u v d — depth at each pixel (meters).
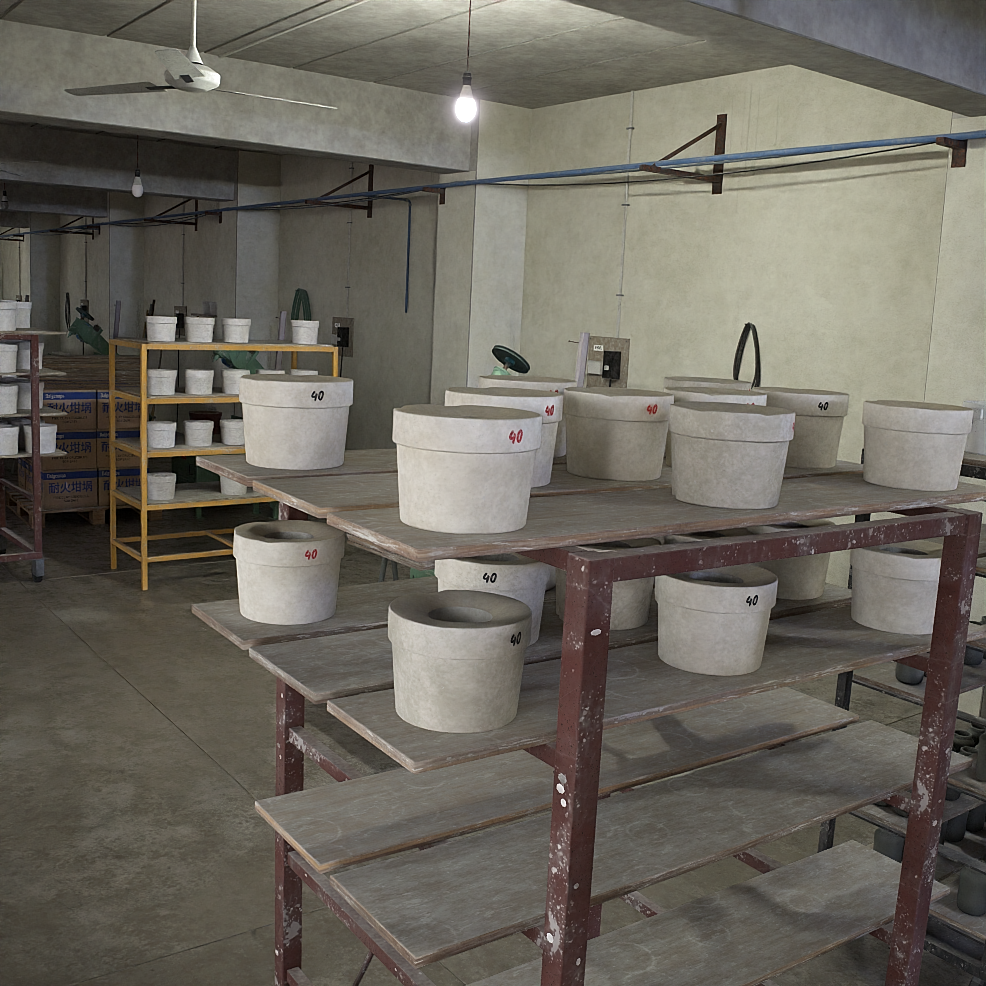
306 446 1.664
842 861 2.035
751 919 1.823
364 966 2.169
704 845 1.566
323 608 1.732
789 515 1.515
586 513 1.427
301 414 1.650
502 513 1.268
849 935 1.784
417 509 1.272
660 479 1.754
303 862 1.972
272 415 1.650
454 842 1.542
